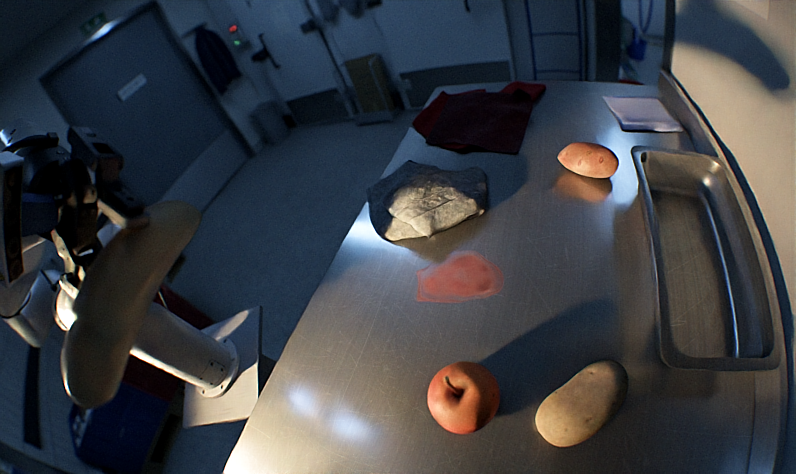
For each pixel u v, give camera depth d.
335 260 0.479
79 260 0.133
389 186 0.539
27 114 0.989
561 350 0.275
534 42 1.774
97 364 0.084
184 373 0.367
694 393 0.174
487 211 0.438
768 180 0.171
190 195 2.771
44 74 1.033
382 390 0.316
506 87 0.636
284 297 1.677
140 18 1.762
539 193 0.425
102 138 0.135
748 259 0.181
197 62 2.473
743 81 0.191
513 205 0.428
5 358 0.576
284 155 3.050
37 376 0.794
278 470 0.275
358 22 2.164
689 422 0.159
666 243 0.289
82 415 0.818
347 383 0.334
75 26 1.143
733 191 0.220
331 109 2.970
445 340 0.332
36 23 0.680
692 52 0.328
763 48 0.119
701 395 0.168
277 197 2.485
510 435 0.239
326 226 1.972
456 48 1.996
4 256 0.073
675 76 0.435
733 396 0.142
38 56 0.909
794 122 0.100
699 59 0.308
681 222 0.294
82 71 1.415
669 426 0.170
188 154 2.681
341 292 0.431
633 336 0.248
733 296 0.198
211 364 0.407
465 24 1.810
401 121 2.614
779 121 0.129
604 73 1.393
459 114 0.606
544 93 0.609
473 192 0.427
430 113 0.682
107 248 0.116
